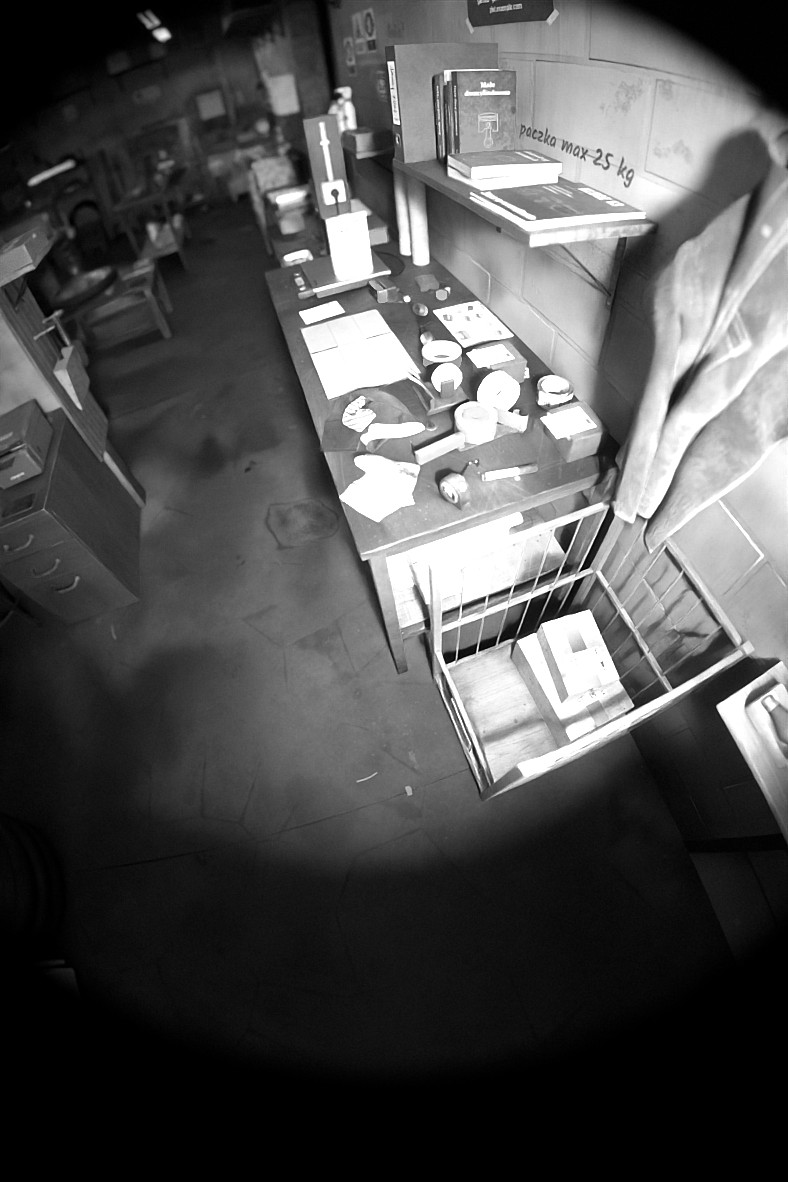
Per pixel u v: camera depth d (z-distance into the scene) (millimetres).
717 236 502
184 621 1916
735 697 722
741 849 921
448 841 1346
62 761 1561
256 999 1052
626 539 1218
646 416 757
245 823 1421
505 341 1286
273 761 1549
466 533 1618
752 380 602
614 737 1371
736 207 459
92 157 4839
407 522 1031
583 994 984
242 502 2284
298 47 2659
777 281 477
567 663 1313
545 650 1404
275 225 2550
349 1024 999
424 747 1540
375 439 1186
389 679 1700
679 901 1109
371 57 1544
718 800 1019
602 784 1391
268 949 1161
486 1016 985
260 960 1137
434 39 1075
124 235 5692
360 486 1089
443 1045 935
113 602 1908
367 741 1570
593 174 819
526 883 1236
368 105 1825
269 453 2473
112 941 1146
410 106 936
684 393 663
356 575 1978
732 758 945
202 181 5336
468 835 1351
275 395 2774
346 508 1071
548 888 1216
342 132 1784
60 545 1551
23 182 4602
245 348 3150
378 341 1457
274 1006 1038
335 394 1312
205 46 4017
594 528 1307
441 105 897
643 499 903
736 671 892
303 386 1363
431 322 1496
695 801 1134
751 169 484
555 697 1352
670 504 841
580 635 1359
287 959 1140
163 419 2770
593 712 1308
